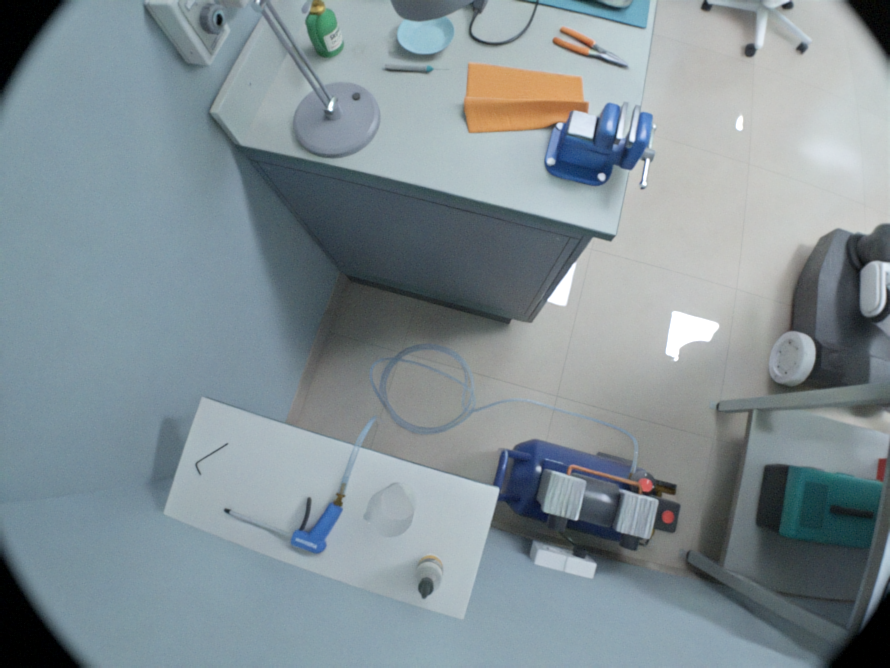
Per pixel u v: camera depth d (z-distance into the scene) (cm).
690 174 178.6
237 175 88.8
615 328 165.1
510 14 88.8
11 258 46.7
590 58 85.9
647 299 167.3
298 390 152.5
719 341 163.2
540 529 150.3
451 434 157.8
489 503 71.9
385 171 81.0
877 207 174.7
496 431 157.8
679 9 199.1
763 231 172.7
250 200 96.0
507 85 84.5
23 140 43.6
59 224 52.6
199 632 43.7
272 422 75.4
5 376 49.1
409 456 156.5
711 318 165.2
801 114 185.3
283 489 72.9
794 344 149.5
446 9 47.1
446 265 119.9
